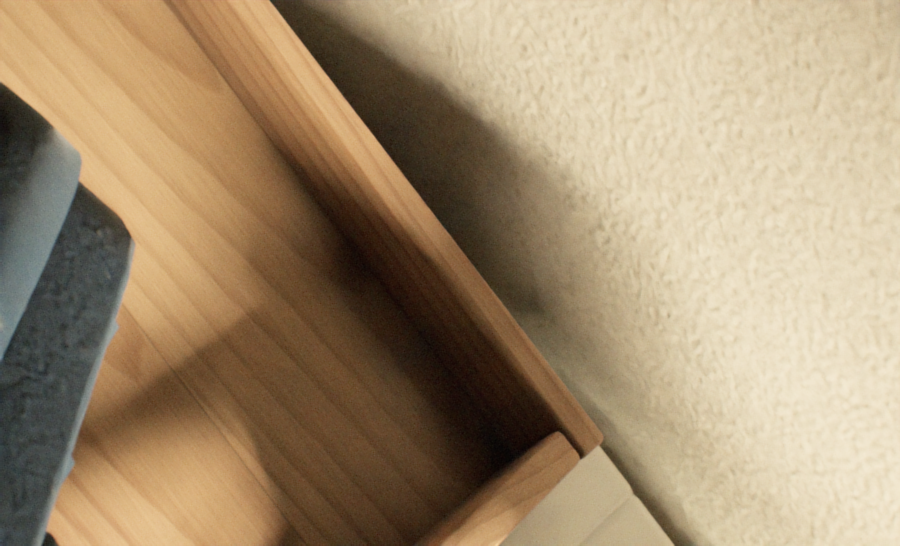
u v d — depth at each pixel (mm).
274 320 536
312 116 538
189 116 548
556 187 570
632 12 514
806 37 478
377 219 542
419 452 541
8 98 67
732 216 527
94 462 497
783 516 575
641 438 603
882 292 504
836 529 562
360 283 553
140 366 513
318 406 532
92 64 540
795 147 499
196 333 524
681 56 510
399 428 541
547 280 595
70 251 64
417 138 603
